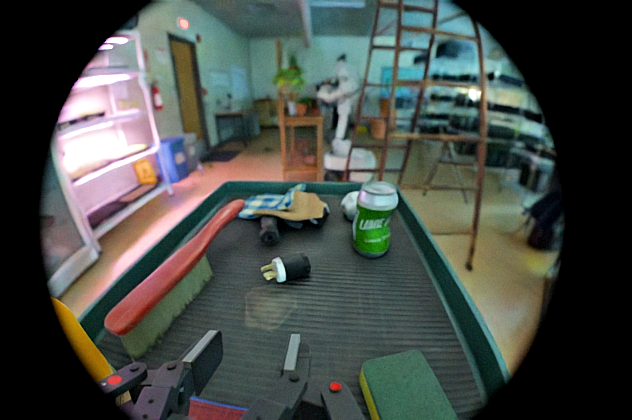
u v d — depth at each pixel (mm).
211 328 282
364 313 300
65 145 1766
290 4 4303
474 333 238
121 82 2389
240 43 6490
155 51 2920
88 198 2102
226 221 388
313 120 2562
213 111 5025
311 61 7422
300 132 7104
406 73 7364
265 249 430
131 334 232
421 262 387
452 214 2227
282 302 320
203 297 328
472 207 2360
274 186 654
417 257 400
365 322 288
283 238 461
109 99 2257
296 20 5405
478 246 1741
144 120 2888
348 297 325
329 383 95
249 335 274
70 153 1841
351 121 8293
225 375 230
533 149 2250
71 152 1852
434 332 268
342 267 382
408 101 6823
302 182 638
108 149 2331
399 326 280
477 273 1471
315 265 387
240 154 4633
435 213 2252
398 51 1131
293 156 3275
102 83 2110
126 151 2129
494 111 2811
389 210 355
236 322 291
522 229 1938
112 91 2201
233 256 413
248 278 363
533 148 2246
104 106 2201
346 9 4588
